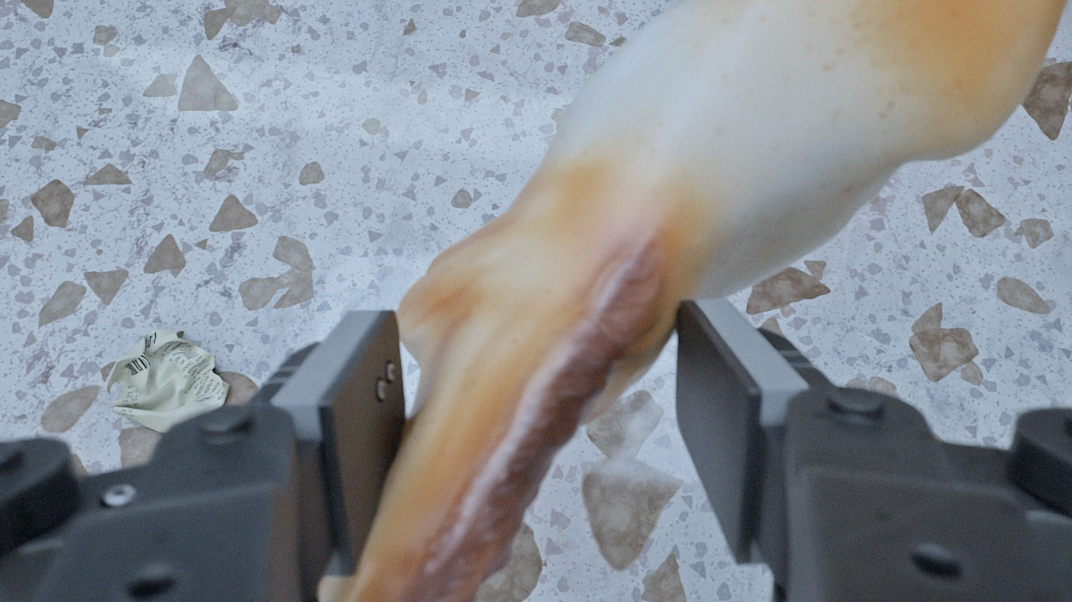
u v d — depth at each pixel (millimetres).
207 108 487
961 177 463
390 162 473
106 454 424
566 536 407
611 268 102
